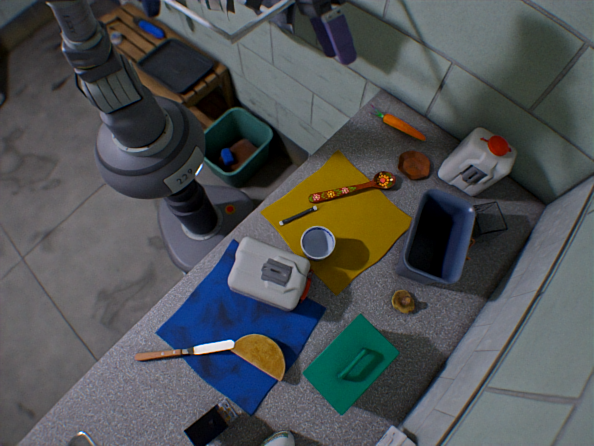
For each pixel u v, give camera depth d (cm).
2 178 199.2
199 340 78.7
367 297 82.3
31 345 162.7
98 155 91.0
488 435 44.0
